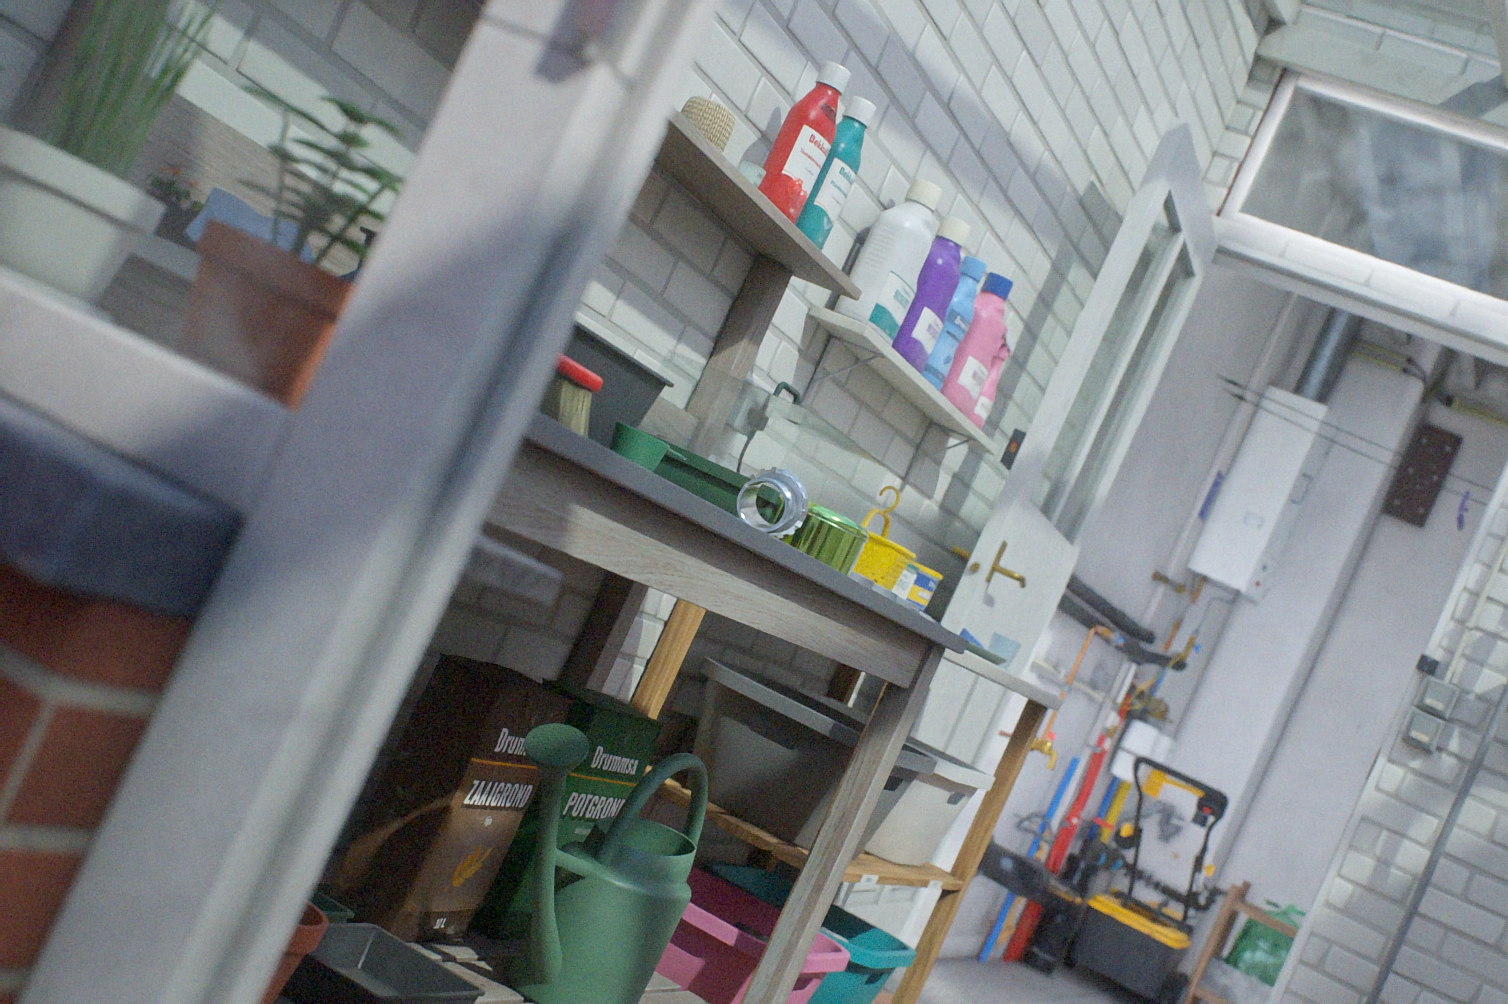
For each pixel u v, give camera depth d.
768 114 3.018
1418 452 8.035
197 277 1.167
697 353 3.114
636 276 2.864
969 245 3.947
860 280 3.412
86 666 0.821
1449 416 8.061
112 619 0.824
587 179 0.879
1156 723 6.946
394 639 0.866
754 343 3.164
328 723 0.864
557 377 1.810
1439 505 8.005
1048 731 5.726
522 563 1.140
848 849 2.936
